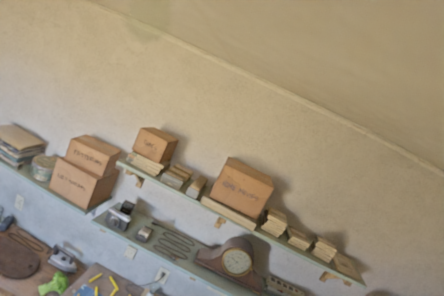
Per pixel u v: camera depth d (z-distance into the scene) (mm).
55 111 1767
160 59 1605
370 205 1569
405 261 1592
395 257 1597
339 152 1545
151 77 1632
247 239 1720
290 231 1476
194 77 1594
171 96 1634
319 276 1691
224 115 1606
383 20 287
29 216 1949
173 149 1560
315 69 709
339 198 1589
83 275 1746
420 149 1154
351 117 1352
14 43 1731
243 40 782
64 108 1753
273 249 1705
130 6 1136
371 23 309
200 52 1554
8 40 1733
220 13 607
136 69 1637
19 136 1657
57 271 1787
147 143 1449
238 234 1723
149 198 1772
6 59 1760
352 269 1455
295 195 1625
